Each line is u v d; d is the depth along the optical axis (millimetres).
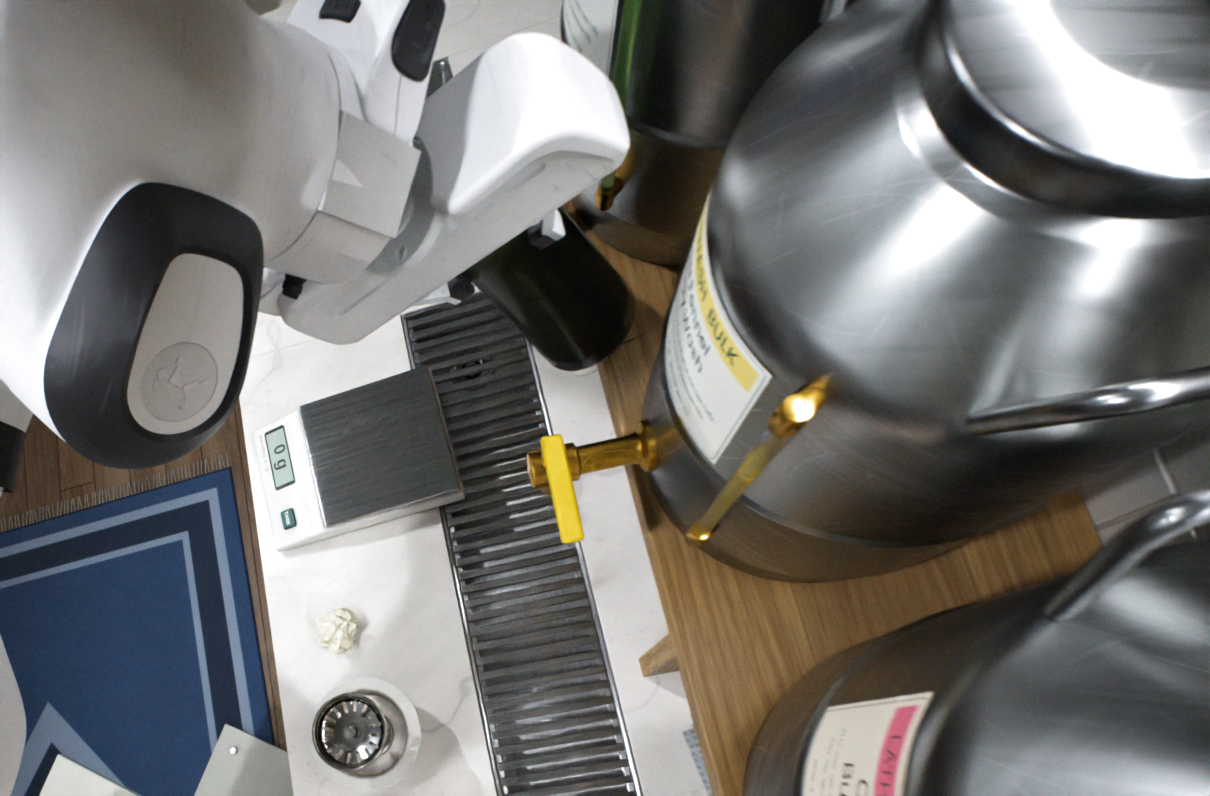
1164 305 222
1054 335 233
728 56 377
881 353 258
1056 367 238
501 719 753
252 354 909
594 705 734
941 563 470
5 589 1997
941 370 251
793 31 359
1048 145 202
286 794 1689
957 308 241
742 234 286
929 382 254
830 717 340
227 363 288
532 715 746
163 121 234
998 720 232
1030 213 221
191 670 1820
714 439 367
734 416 337
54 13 204
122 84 221
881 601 474
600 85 325
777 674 479
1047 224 220
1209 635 208
